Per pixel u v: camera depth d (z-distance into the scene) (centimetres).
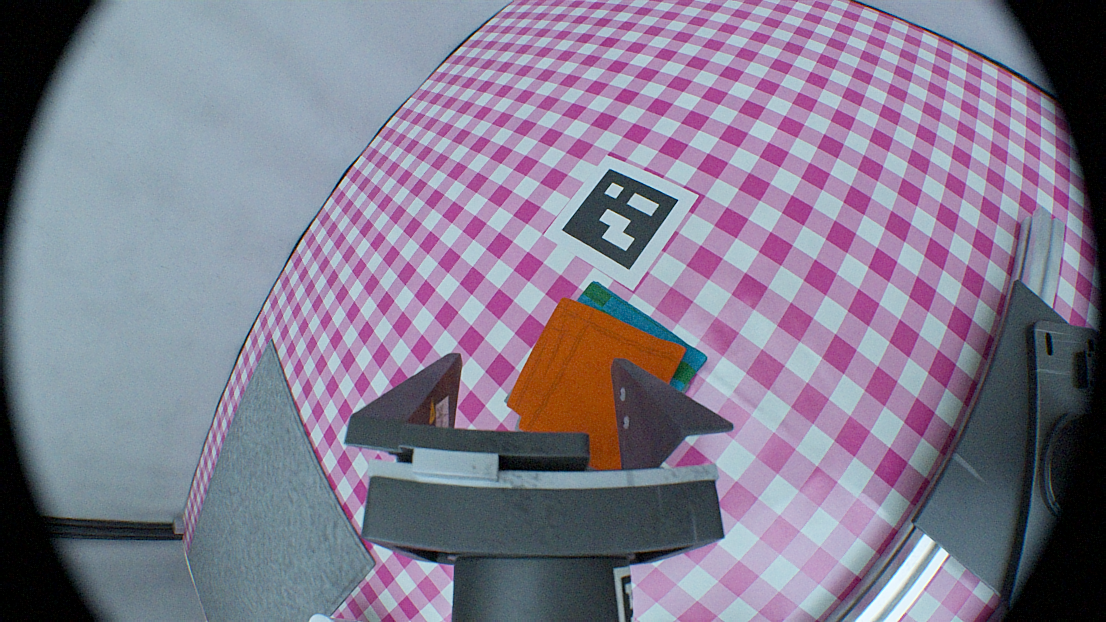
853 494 17.7
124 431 37.8
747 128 28.5
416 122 48.6
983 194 17.4
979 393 13.1
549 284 31.6
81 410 29.7
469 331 33.4
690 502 9.2
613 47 38.2
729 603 18.7
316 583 31.7
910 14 22.3
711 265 26.7
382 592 28.7
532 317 31.3
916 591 11.5
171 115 27.7
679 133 31.1
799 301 23.2
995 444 11.5
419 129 47.5
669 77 33.5
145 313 36.3
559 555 8.4
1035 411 10.0
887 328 19.8
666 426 12.0
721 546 20.4
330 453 36.4
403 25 44.2
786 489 19.9
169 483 48.7
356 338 39.4
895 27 23.9
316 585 31.6
